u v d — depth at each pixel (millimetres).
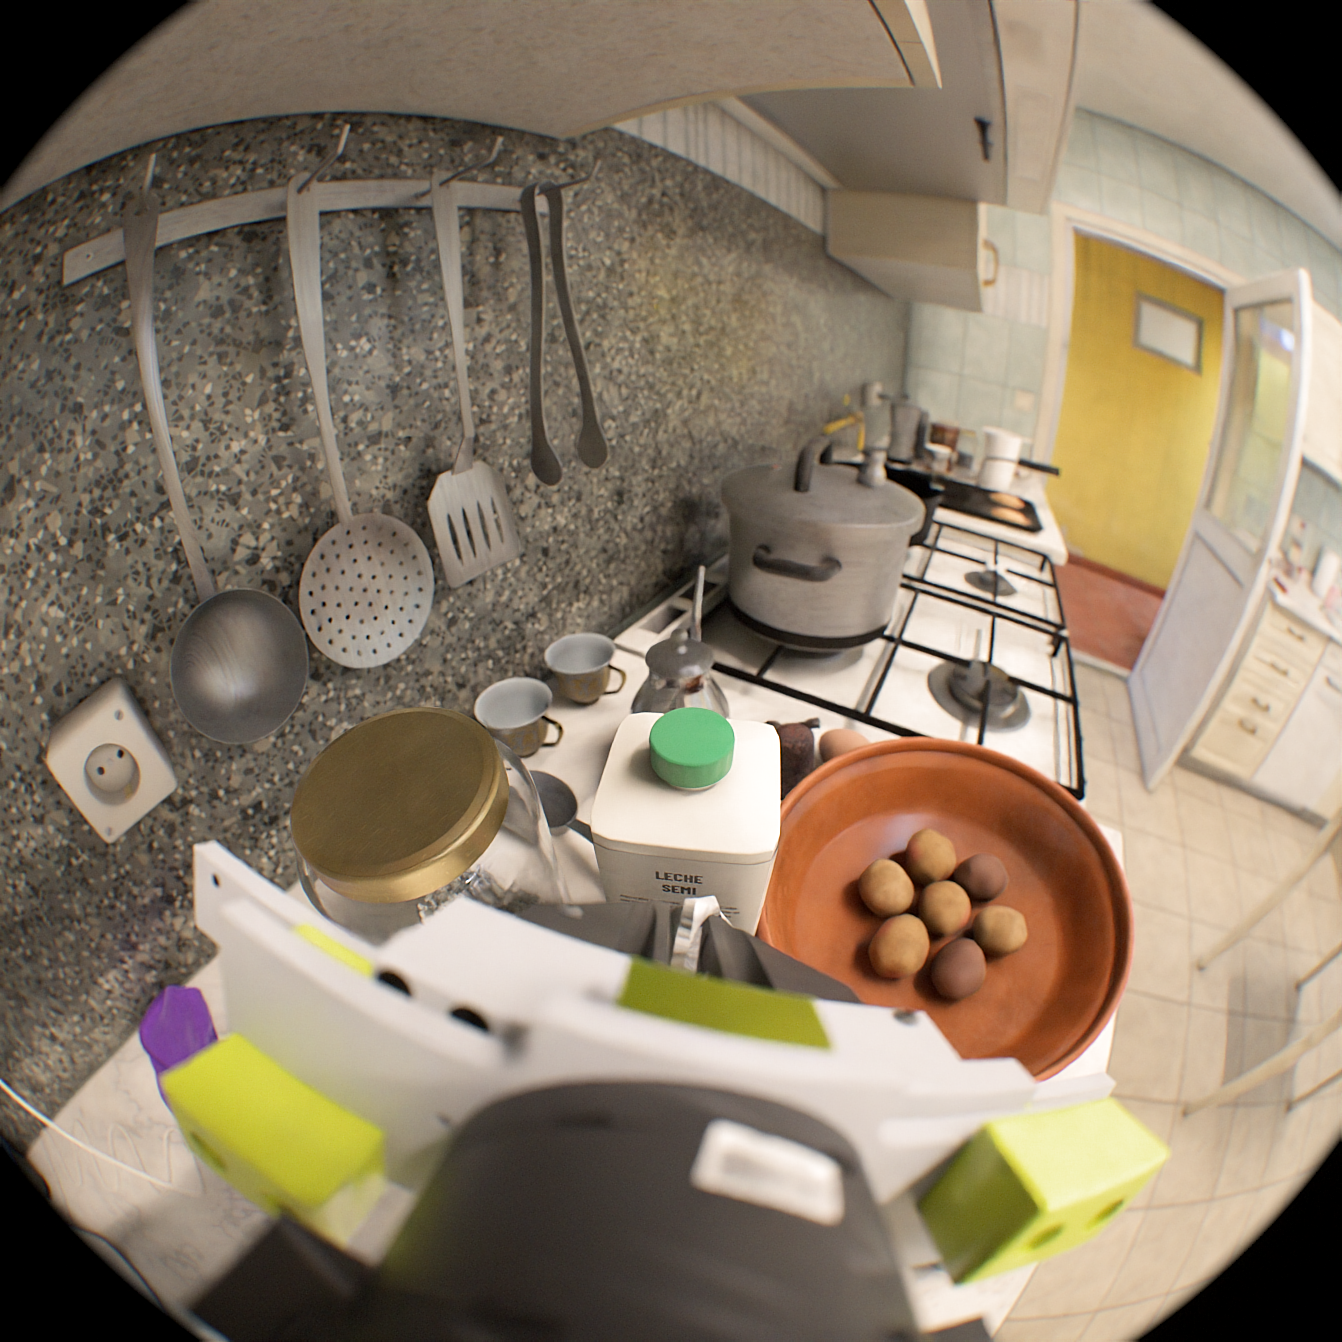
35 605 122
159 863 221
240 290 172
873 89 289
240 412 212
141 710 201
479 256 303
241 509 238
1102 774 1479
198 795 250
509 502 438
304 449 262
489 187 268
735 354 678
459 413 358
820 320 913
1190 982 748
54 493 118
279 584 279
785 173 601
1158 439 2203
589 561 564
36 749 130
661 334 526
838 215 764
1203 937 841
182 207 103
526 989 63
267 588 272
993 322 1527
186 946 238
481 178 262
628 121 329
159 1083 145
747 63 161
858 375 1259
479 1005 55
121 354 125
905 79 143
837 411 1174
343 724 355
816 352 944
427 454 348
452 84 153
